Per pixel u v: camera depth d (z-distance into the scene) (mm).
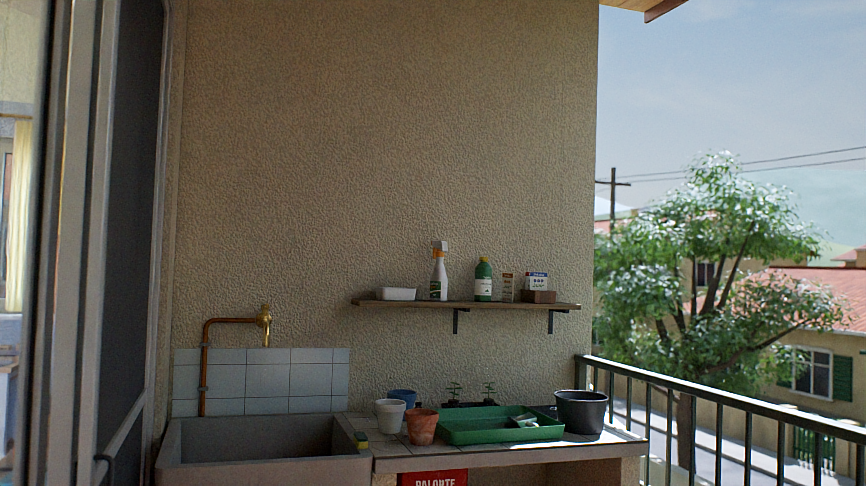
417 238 2391
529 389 2517
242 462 1671
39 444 1037
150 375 1877
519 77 2539
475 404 2384
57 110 1055
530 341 2523
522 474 2498
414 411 1961
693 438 1932
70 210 1054
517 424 2114
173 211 2012
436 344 2403
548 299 2397
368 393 2319
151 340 1853
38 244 1034
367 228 2334
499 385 2478
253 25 2227
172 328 2121
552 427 2000
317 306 2271
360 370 2312
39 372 1033
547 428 1994
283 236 2241
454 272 2433
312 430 2206
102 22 1064
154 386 1893
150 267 1825
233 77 2202
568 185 2594
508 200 2510
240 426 2134
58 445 1039
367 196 2337
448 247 2428
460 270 2441
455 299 2431
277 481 1683
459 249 2442
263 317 2141
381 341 2339
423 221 2400
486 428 2109
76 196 1057
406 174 2385
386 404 2091
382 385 2336
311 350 2254
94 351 1047
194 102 2161
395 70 2382
